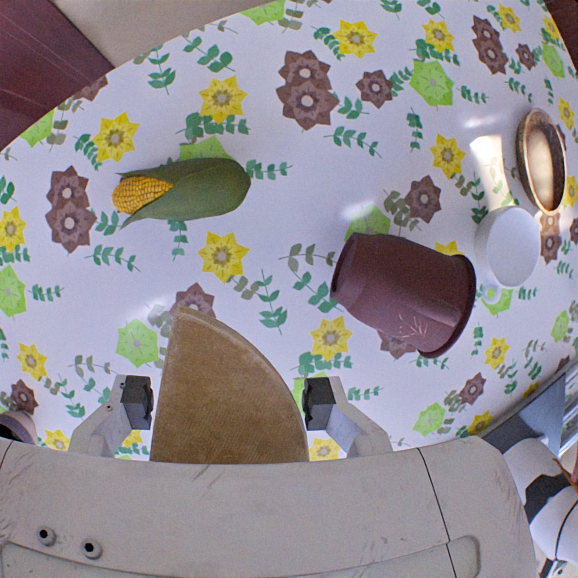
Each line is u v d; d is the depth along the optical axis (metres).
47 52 0.404
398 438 0.495
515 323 0.479
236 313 0.411
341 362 0.446
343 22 0.340
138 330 0.398
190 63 0.332
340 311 0.428
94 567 0.064
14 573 0.052
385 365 0.457
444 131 0.391
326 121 0.371
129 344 0.401
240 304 0.409
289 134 0.370
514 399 0.522
